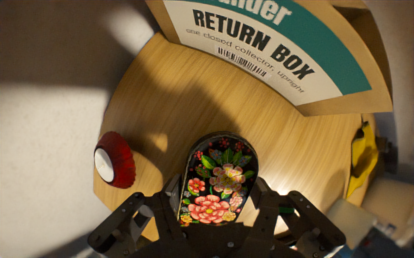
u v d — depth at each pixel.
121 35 0.088
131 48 0.123
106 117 0.120
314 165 0.120
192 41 0.094
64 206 0.071
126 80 0.116
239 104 0.117
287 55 0.055
